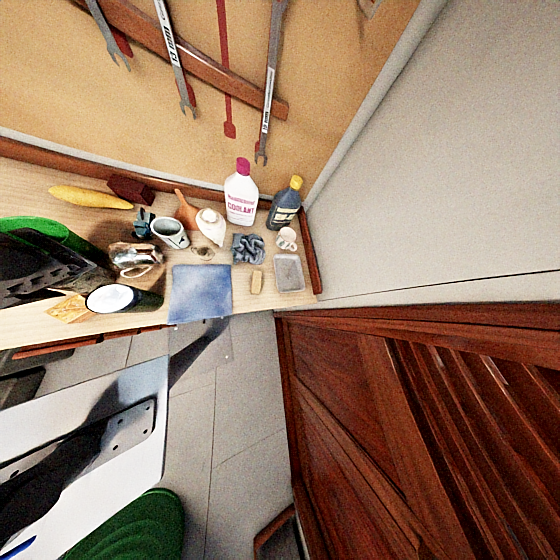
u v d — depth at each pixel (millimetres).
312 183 549
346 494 671
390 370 433
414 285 307
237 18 255
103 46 272
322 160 469
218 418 1034
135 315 382
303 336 982
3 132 381
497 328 220
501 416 289
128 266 372
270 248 593
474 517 330
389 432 454
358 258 435
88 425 289
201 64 273
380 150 371
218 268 480
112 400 305
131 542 731
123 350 985
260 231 604
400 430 425
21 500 197
